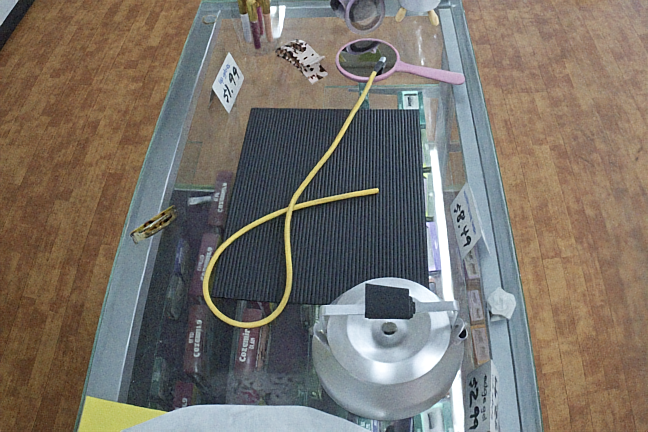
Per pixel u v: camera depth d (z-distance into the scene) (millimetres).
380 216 773
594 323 1487
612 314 1503
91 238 1757
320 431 512
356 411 527
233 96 969
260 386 569
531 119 2219
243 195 803
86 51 2600
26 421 1179
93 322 1489
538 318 1528
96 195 1913
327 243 738
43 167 2002
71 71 2479
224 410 537
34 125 2186
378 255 721
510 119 2224
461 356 554
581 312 1526
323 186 817
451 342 540
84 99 2329
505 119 2225
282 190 811
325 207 787
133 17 2823
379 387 507
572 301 1562
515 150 2092
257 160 857
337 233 751
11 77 2435
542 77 2416
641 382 1289
